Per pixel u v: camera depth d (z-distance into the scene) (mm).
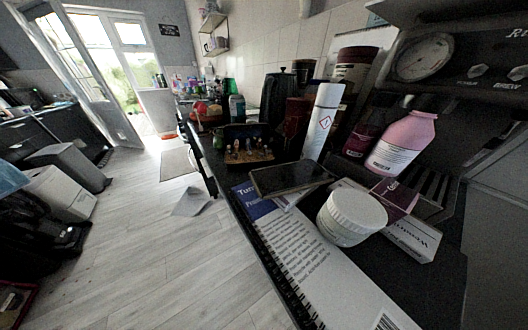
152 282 759
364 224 119
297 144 417
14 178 505
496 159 257
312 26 497
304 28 527
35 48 1325
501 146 178
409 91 200
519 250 261
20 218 625
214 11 934
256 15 730
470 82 144
